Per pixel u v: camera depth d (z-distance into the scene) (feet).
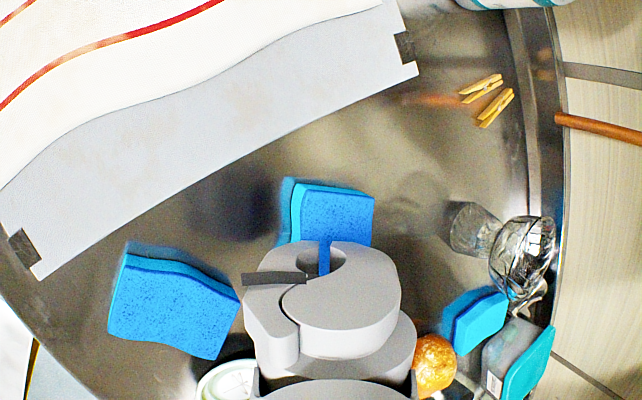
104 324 0.811
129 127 0.689
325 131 0.942
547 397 2.181
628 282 1.179
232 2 0.695
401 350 0.394
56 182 0.636
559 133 1.220
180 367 0.960
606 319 1.388
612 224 1.191
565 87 1.119
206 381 0.928
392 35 0.906
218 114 0.776
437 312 1.430
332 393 0.304
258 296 0.436
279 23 0.760
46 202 0.635
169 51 0.673
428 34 0.987
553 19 0.980
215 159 0.807
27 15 0.465
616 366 1.364
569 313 1.682
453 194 1.242
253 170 0.887
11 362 0.801
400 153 1.076
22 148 0.565
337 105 0.903
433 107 1.080
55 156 0.619
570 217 1.442
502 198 1.403
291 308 0.411
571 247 1.507
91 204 0.695
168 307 0.797
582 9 0.850
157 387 0.942
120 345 0.849
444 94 1.085
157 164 0.746
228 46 0.728
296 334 0.364
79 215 0.686
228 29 0.715
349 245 0.687
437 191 1.199
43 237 0.649
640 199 0.990
